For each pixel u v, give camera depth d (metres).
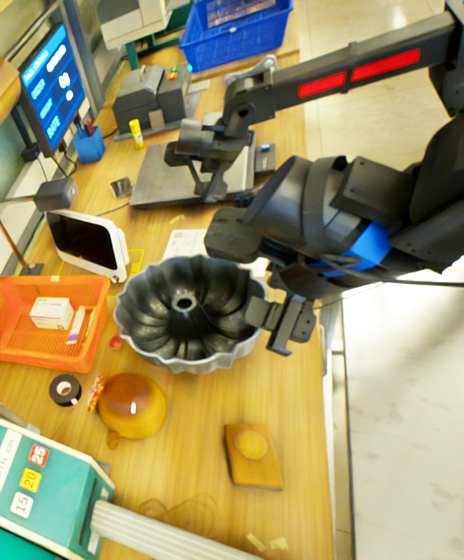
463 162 0.201
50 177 1.315
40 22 1.025
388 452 0.541
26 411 0.811
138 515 0.522
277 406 0.605
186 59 1.453
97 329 0.818
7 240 1.020
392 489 0.515
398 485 0.515
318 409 0.578
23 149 1.230
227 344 0.702
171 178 1.040
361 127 2.028
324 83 0.545
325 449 0.543
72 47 1.438
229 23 1.635
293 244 0.292
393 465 0.530
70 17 1.482
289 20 1.420
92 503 0.555
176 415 0.666
